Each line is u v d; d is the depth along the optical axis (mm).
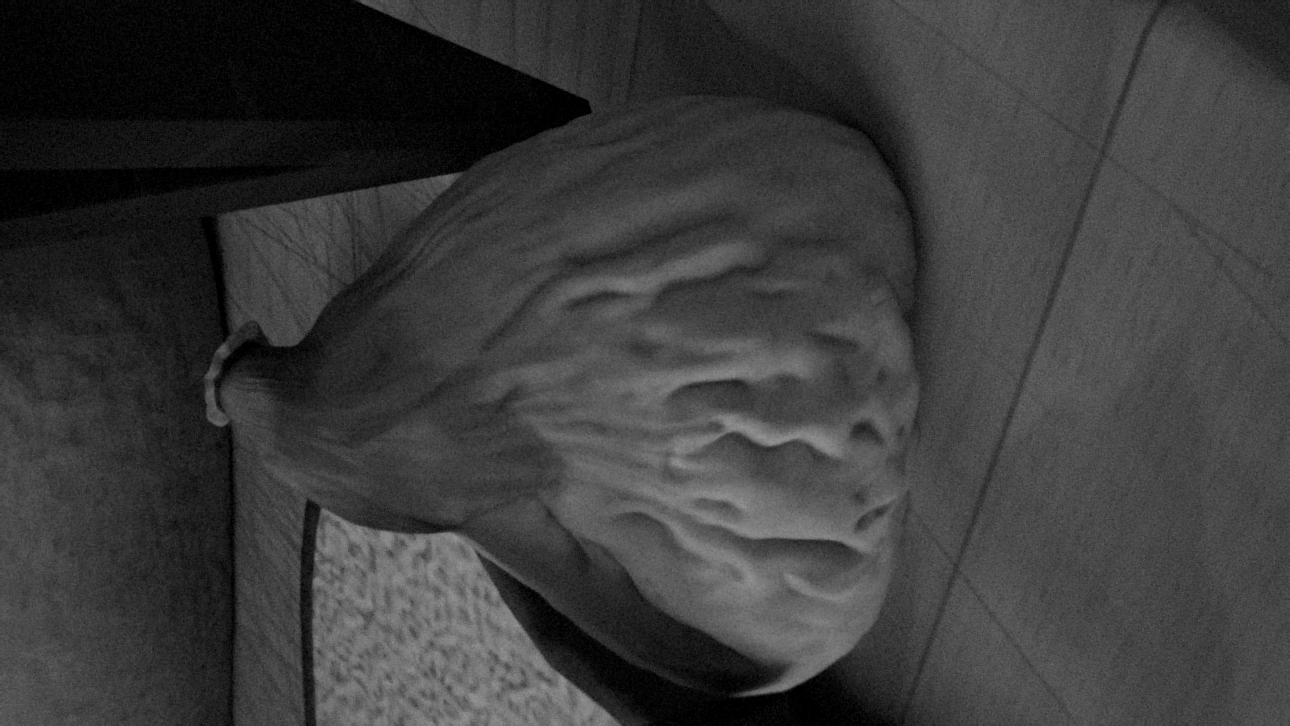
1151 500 128
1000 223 132
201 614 256
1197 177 117
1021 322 133
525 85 135
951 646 150
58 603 223
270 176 133
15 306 209
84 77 109
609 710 169
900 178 139
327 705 223
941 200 136
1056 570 138
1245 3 116
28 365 209
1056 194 127
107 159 118
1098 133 123
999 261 133
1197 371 122
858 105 140
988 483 141
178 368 230
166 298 226
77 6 111
